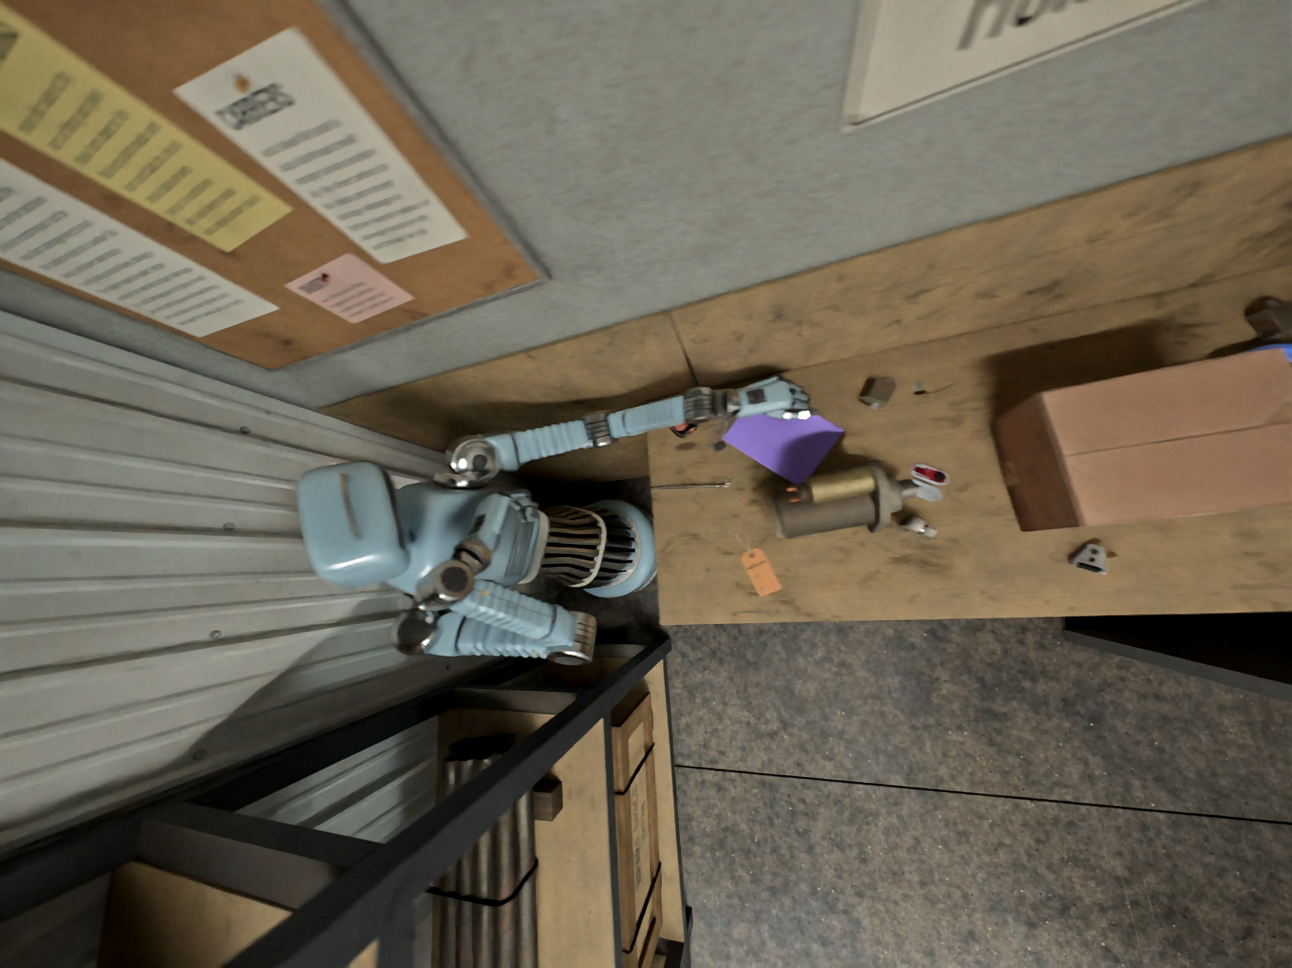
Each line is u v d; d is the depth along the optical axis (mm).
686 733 1707
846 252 598
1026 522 725
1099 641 1202
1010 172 487
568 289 635
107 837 573
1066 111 422
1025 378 783
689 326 741
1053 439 632
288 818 846
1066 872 1262
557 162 437
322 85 345
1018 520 747
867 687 1517
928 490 804
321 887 474
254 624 831
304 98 353
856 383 885
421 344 753
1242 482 549
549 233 527
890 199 513
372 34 325
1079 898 1243
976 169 480
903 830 1413
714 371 924
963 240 579
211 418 806
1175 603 663
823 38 348
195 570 756
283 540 885
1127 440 596
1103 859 1240
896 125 424
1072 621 1353
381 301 612
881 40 349
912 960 1349
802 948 1454
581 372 884
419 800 1145
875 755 1475
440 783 1162
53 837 577
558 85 368
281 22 306
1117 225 571
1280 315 655
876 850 1429
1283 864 1122
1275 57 386
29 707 572
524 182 456
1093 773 1278
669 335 766
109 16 296
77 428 643
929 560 787
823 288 662
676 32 337
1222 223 582
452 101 374
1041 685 1353
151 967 541
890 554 810
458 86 363
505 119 392
